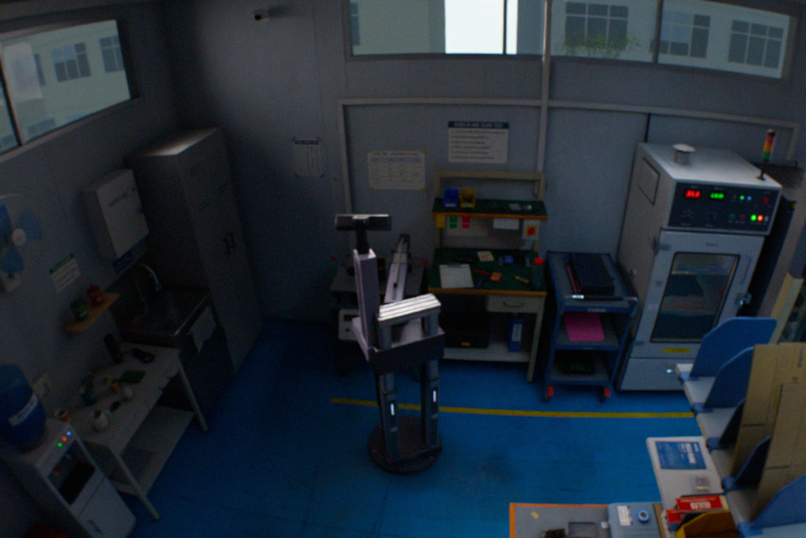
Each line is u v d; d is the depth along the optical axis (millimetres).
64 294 2402
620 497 2593
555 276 3265
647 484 2646
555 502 2619
